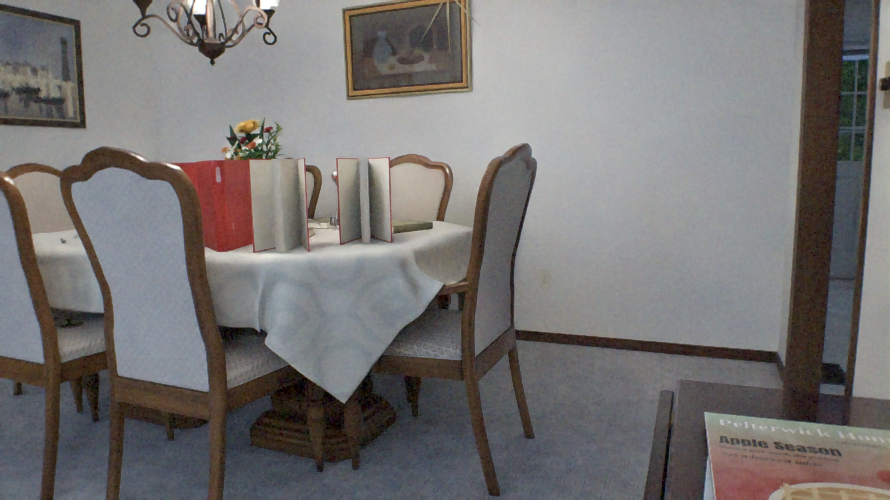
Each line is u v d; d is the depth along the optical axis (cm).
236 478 197.6
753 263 299.3
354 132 377.8
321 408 197.2
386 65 361.1
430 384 283.1
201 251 149.1
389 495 186.5
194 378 159.9
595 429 230.7
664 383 277.4
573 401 259.0
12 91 341.6
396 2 349.6
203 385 159.0
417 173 295.8
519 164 191.1
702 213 305.5
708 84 295.9
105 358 199.3
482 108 343.2
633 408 249.7
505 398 264.1
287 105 394.6
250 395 169.6
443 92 348.2
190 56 421.1
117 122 410.9
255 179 180.1
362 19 361.9
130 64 418.2
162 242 151.4
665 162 309.1
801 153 249.6
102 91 398.7
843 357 305.9
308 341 165.4
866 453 57.0
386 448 218.5
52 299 201.5
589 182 325.7
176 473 200.9
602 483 190.8
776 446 59.3
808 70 242.9
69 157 379.0
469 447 218.2
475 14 337.0
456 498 184.1
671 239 313.2
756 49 285.3
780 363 282.5
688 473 57.6
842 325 366.4
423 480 195.3
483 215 171.6
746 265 300.7
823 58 240.1
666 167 309.2
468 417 244.7
